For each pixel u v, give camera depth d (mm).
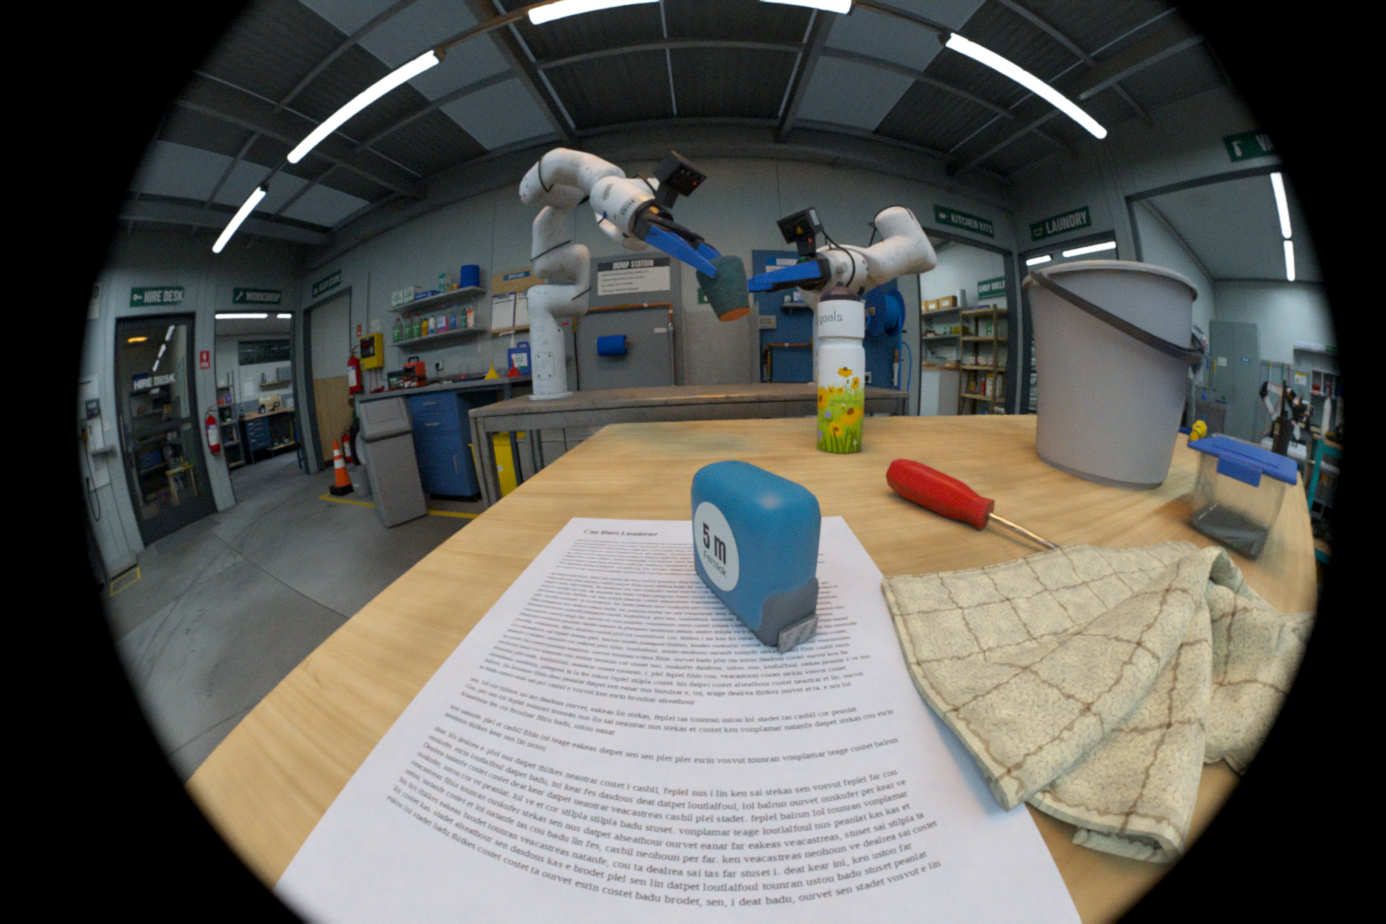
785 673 115
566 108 1829
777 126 2132
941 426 590
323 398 2900
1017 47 672
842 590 165
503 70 1224
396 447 1757
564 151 551
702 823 57
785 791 66
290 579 899
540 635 133
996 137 1514
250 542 1000
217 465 1165
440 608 139
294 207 1362
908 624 127
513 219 2333
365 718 61
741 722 94
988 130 1615
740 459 424
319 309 2645
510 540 222
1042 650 76
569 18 950
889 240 627
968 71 1082
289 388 4023
